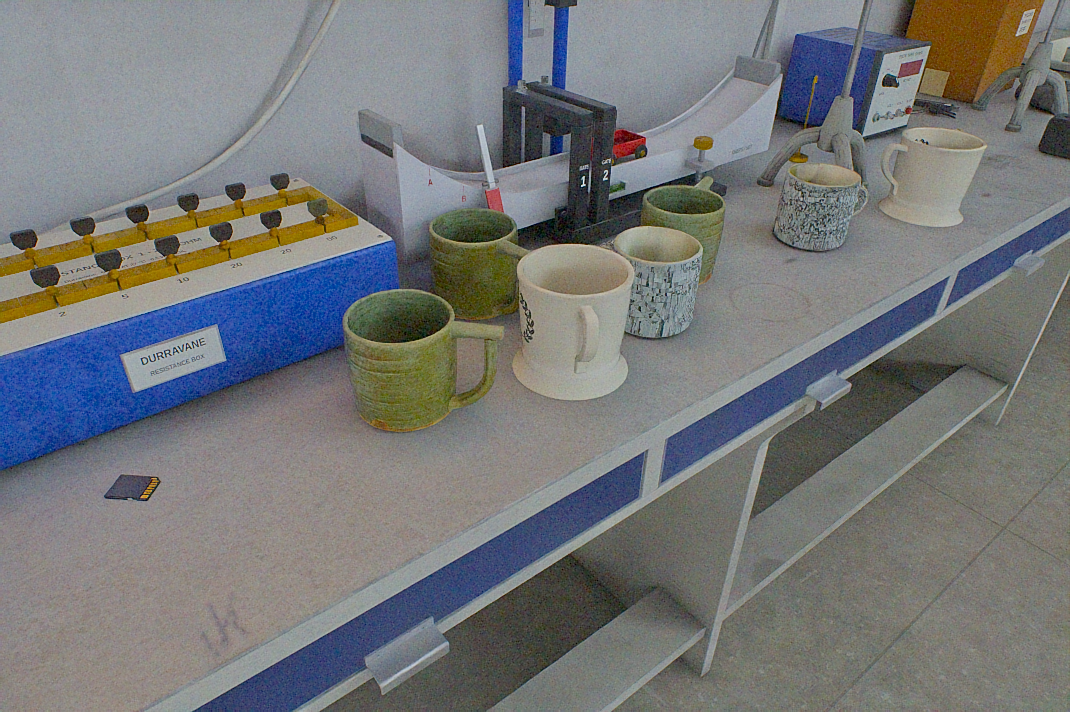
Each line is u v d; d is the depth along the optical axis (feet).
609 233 2.947
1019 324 5.429
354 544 1.623
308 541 1.628
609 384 2.110
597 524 2.171
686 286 2.258
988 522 4.961
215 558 1.584
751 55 4.240
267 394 2.072
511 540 1.918
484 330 1.859
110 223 2.245
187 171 2.590
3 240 2.336
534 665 4.020
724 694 3.897
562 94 2.805
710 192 2.663
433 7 2.890
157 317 1.839
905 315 2.996
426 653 1.786
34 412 1.750
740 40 4.121
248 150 2.690
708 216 2.491
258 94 2.623
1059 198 3.426
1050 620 4.317
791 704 3.857
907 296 2.741
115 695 1.322
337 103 2.821
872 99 3.919
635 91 3.787
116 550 1.598
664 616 3.834
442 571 1.789
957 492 5.197
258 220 2.282
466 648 4.101
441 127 3.159
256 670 1.443
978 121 4.467
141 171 2.497
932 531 4.885
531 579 4.504
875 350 2.961
